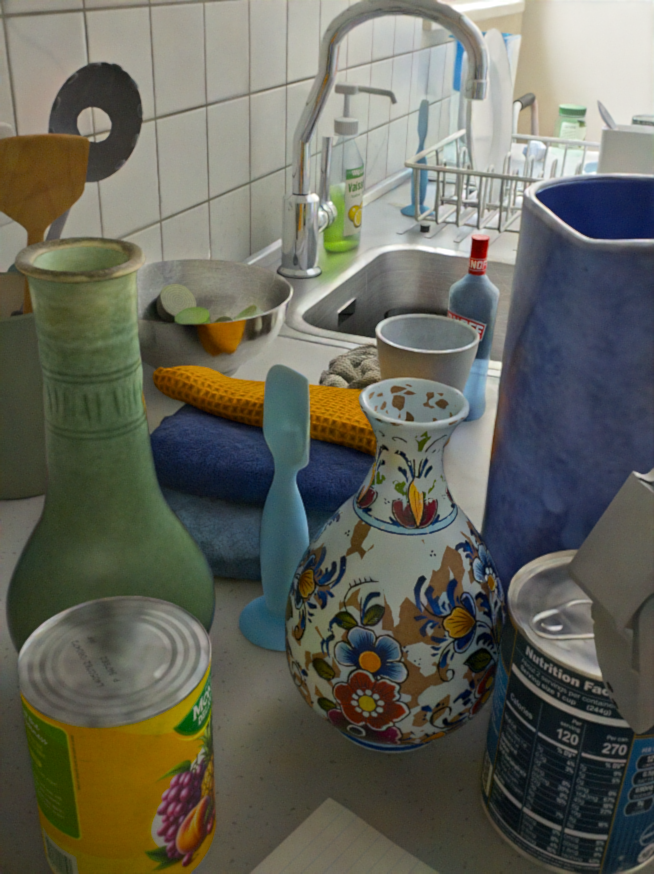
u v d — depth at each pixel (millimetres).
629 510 255
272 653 528
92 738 343
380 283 1257
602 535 261
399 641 410
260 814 430
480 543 438
